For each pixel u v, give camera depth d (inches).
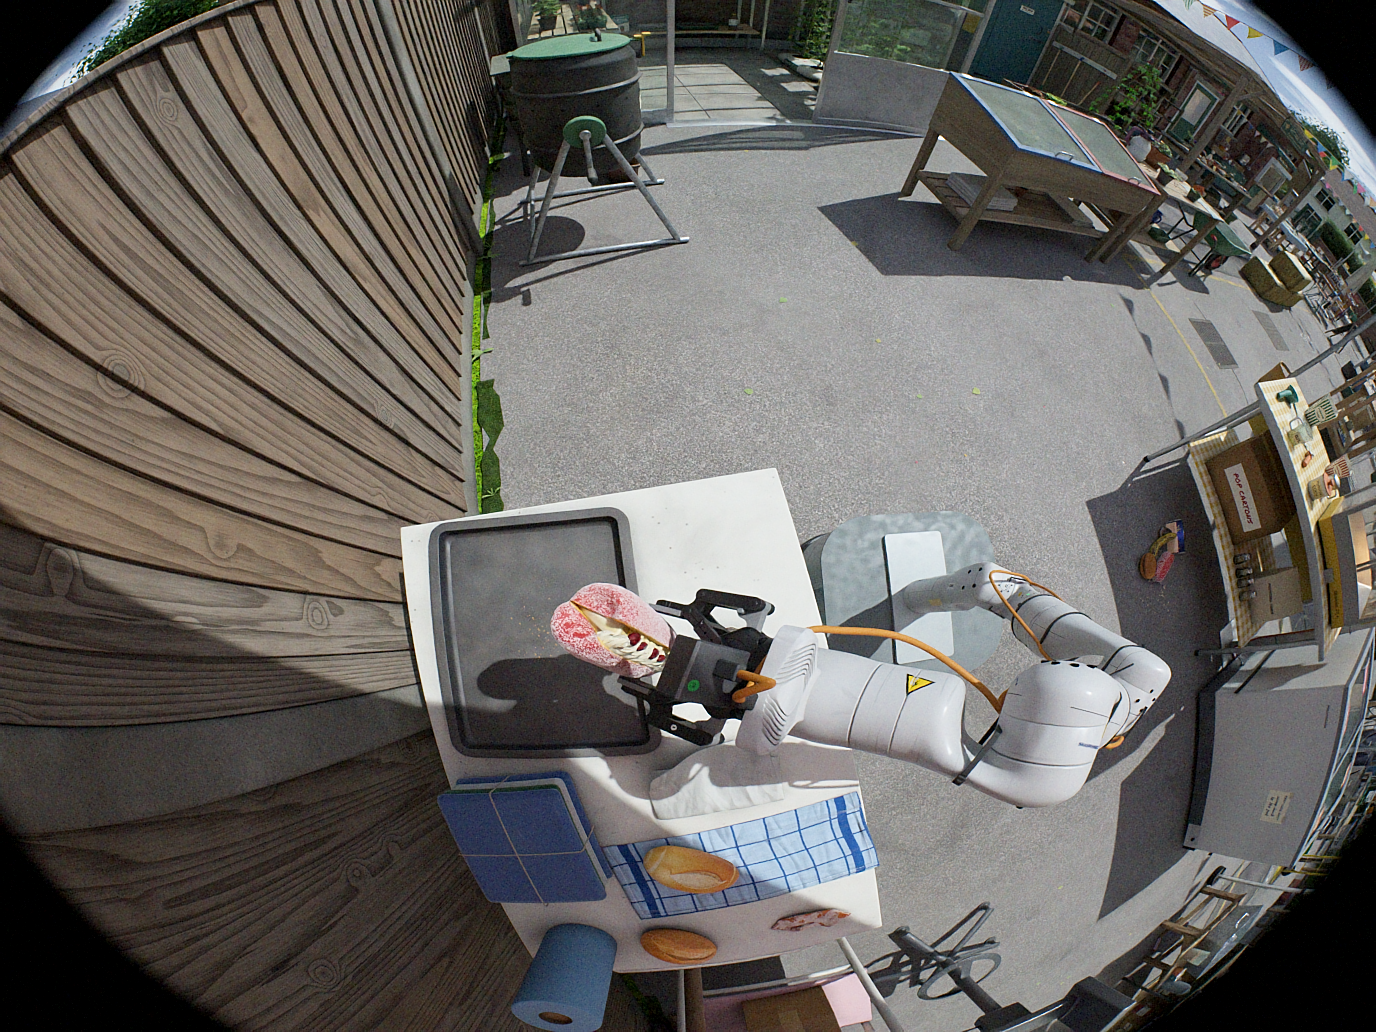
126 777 5.04
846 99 82.76
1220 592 50.39
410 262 42.00
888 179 82.03
